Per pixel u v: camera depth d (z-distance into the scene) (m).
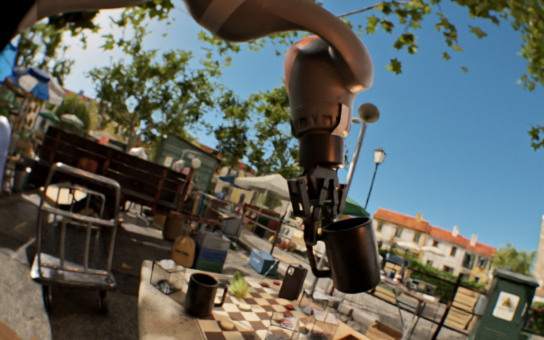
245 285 0.691
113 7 0.107
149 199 1.916
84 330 0.651
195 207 7.040
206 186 8.153
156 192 1.931
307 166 0.304
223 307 0.578
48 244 0.733
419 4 1.359
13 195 0.890
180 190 2.113
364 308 2.830
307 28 0.194
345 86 0.268
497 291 1.047
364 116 2.741
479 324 1.088
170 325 0.382
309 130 0.301
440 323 1.811
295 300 0.848
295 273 0.828
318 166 0.307
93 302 0.924
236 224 5.005
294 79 0.283
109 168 1.524
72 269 0.698
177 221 3.265
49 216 1.396
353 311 2.643
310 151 0.299
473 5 0.623
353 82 0.256
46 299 0.487
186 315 0.453
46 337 0.355
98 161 1.421
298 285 0.833
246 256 4.310
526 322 0.749
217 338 0.415
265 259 3.395
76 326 0.623
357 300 3.166
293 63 0.274
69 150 1.146
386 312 2.859
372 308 2.917
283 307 0.736
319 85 0.266
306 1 0.176
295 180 0.284
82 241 1.122
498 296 1.026
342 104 0.272
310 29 0.195
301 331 0.589
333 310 2.770
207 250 2.537
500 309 0.974
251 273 3.284
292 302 0.815
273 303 0.744
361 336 0.648
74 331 0.579
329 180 0.331
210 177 8.172
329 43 0.210
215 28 0.193
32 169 0.825
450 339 2.034
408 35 1.765
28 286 0.467
